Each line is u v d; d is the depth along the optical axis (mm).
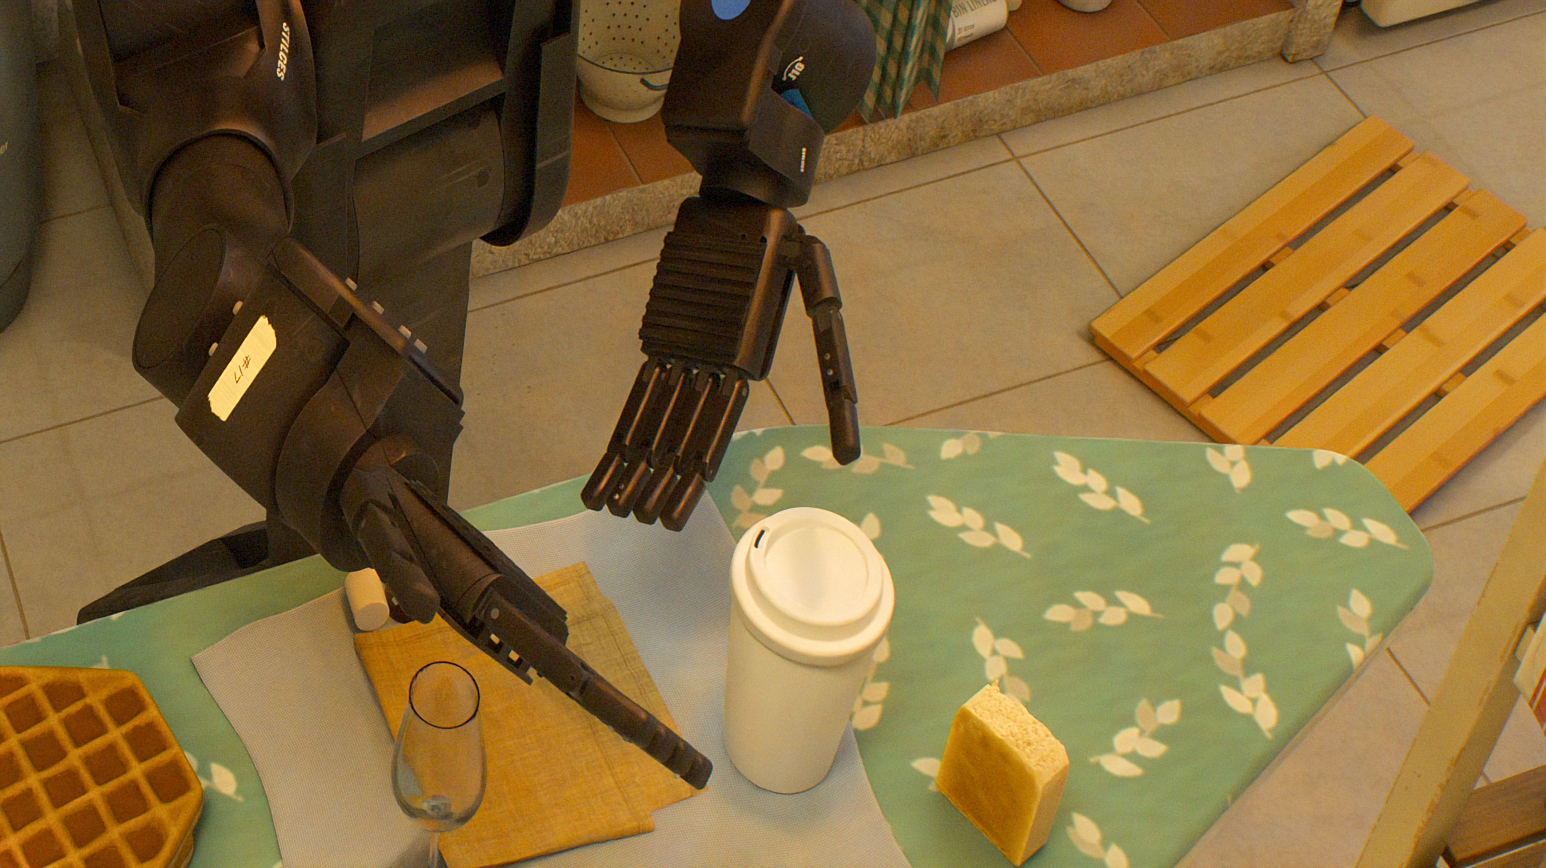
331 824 1362
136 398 2891
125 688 1394
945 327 2911
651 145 3044
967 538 1483
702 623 1447
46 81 3302
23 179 2845
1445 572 2628
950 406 2827
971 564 1469
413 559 902
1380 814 2218
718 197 1329
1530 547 1966
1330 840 2409
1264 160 3086
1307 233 2992
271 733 1404
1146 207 3037
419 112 1435
